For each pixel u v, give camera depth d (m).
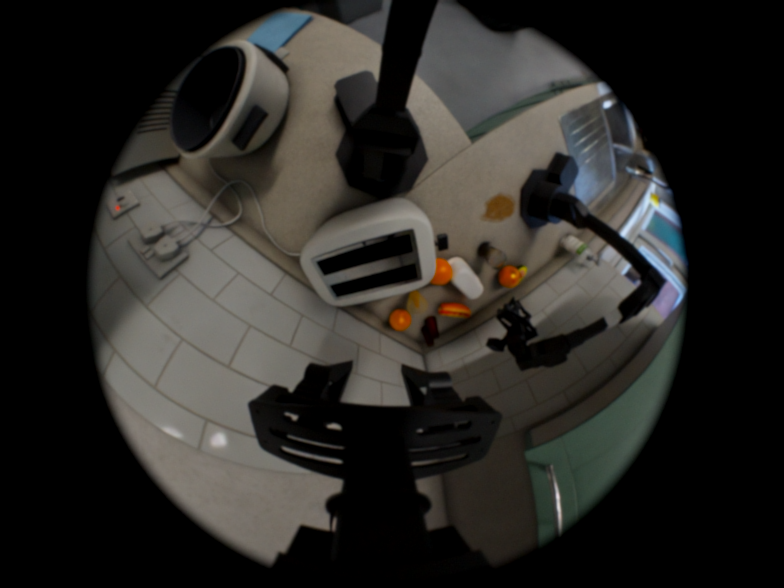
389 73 0.077
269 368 0.241
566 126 0.144
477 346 0.588
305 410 0.057
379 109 0.126
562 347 0.186
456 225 0.410
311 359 0.329
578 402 0.200
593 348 0.235
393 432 0.059
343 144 0.261
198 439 0.070
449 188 0.343
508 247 0.454
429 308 0.624
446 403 0.081
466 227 0.413
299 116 0.204
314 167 0.293
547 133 0.190
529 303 0.504
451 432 0.061
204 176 0.222
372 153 0.195
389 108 0.125
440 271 0.423
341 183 0.327
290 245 0.419
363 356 0.465
